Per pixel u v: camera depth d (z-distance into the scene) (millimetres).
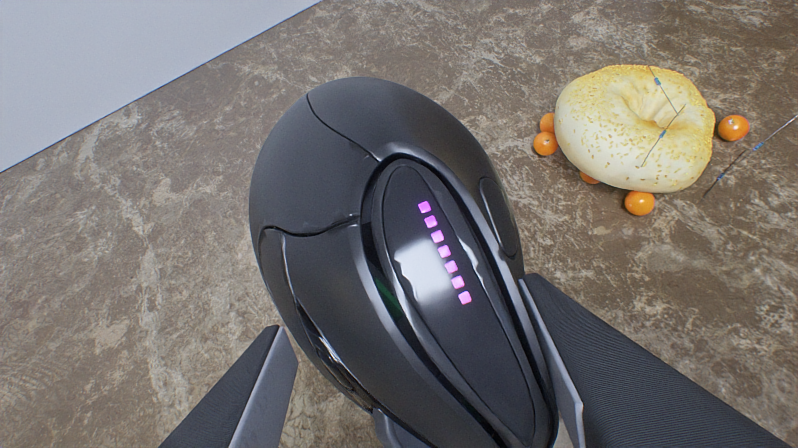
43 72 451
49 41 437
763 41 389
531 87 412
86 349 357
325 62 487
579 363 81
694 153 293
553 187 353
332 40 504
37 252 421
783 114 349
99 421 324
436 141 116
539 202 349
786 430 247
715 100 367
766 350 268
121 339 355
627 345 82
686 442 63
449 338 88
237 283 362
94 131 500
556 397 91
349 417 293
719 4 422
